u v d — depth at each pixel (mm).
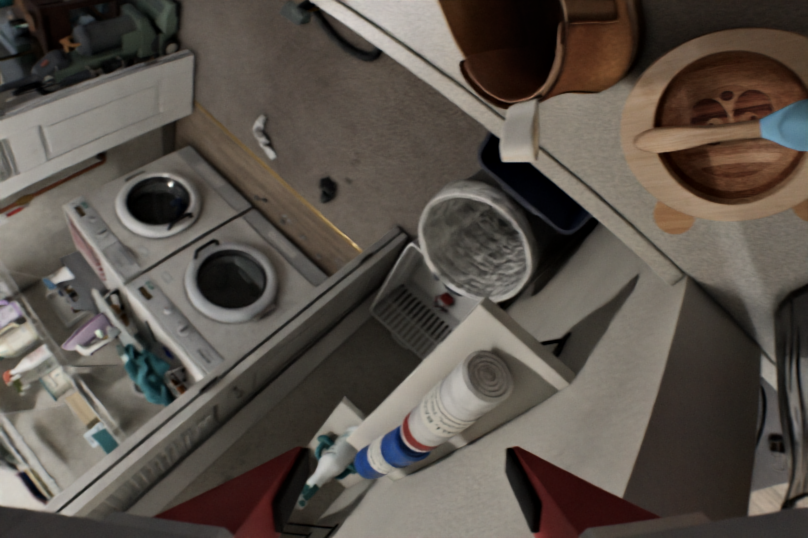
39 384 2127
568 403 422
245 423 1508
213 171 2512
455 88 427
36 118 1584
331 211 2125
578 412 384
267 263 2248
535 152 207
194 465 1361
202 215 2317
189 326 1953
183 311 1987
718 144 299
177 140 2657
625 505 80
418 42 421
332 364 1781
